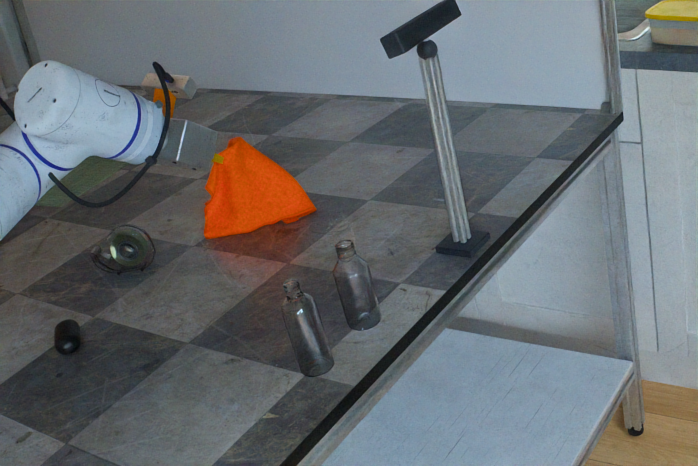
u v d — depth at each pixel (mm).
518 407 1792
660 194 1846
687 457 1940
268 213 1354
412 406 1815
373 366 999
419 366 1942
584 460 1689
